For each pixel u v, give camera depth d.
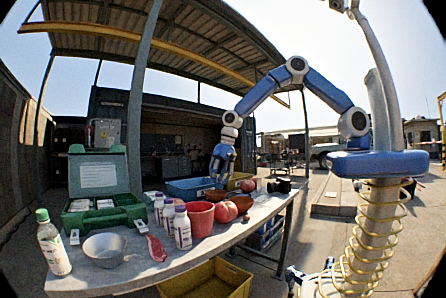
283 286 0.726
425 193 0.781
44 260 0.429
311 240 1.244
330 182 3.060
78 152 0.521
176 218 0.353
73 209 0.335
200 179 1.063
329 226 1.414
